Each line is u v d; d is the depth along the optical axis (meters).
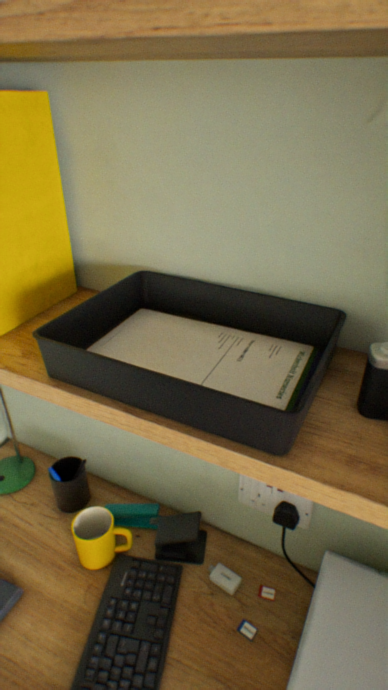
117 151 0.660
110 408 0.513
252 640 0.776
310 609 0.664
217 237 0.650
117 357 0.594
